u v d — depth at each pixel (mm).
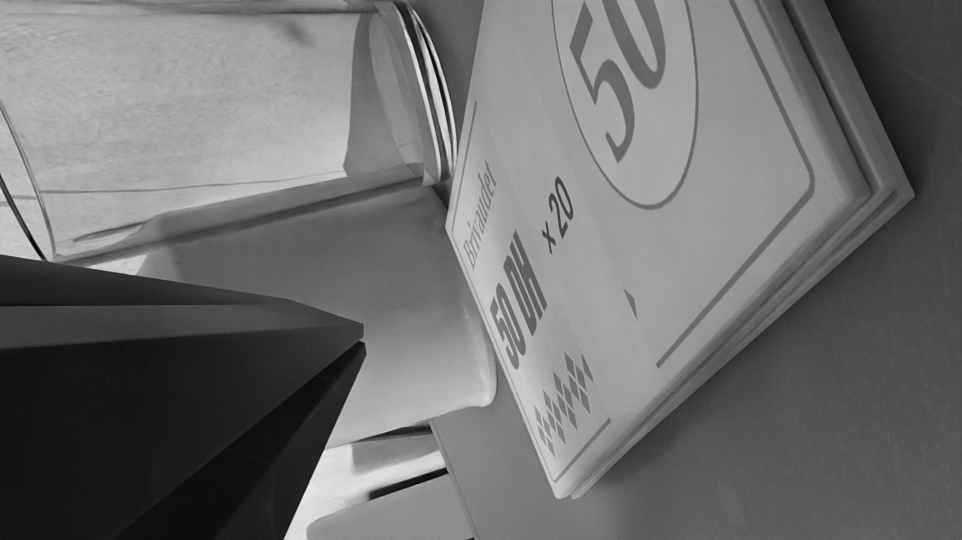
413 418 238
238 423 71
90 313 60
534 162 142
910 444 95
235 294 88
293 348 79
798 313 106
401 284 218
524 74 134
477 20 167
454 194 189
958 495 91
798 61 80
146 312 66
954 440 89
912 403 93
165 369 60
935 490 94
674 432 149
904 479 98
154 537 69
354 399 218
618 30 104
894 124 82
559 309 154
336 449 910
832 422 107
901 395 94
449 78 193
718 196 97
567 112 125
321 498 1107
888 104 82
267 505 78
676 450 151
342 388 91
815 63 81
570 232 138
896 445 97
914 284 87
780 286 98
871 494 105
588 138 121
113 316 61
